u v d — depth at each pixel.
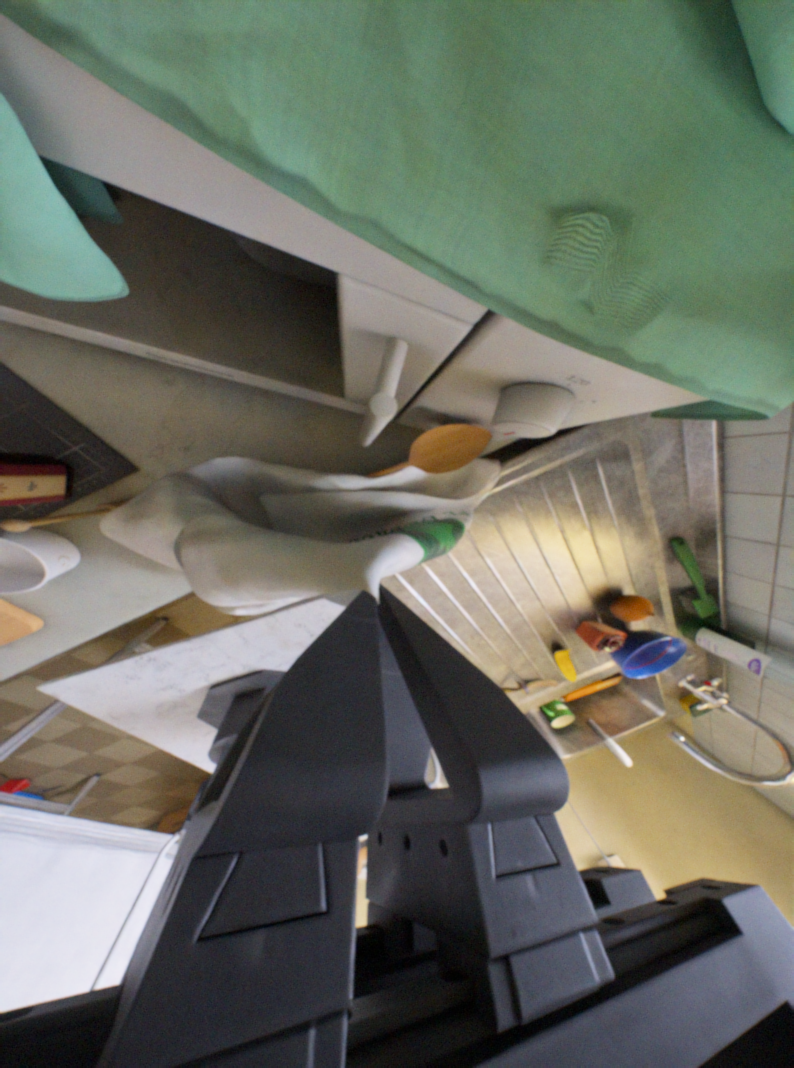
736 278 0.070
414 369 0.142
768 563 0.407
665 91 0.052
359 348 0.130
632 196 0.059
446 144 0.051
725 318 0.073
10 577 0.284
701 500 0.413
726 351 0.078
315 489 0.244
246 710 0.379
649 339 0.074
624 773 1.170
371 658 0.058
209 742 0.462
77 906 0.610
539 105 0.050
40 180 0.059
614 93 0.051
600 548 0.451
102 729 1.534
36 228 0.069
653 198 0.059
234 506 0.227
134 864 0.714
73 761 1.609
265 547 0.112
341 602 0.124
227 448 0.282
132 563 0.318
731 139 0.057
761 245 0.068
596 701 0.903
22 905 0.562
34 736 1.470
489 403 0.169
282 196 0.062
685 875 0.899
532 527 0.404
